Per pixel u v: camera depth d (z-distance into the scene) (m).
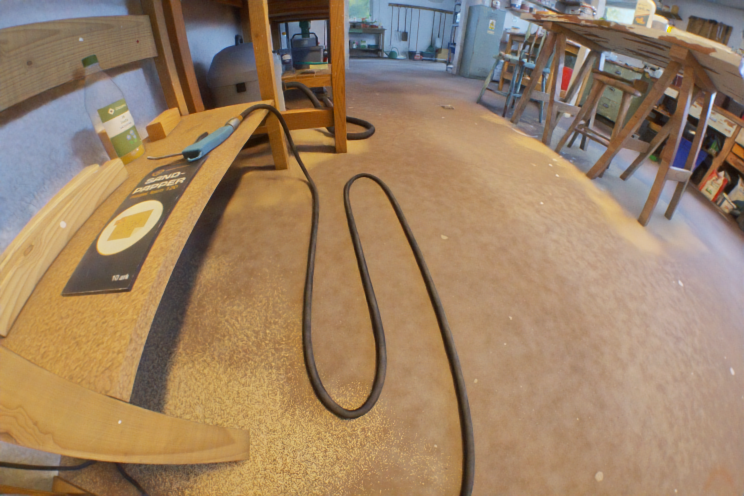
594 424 0.263
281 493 0.219
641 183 1.023
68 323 0.123
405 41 6.098
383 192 0.730
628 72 1.763
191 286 0.459
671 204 0.726
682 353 0.311
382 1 5.147
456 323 0.429
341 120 0.829
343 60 0.676
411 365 0.373
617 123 0.802
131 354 0.127
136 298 0.156
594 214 0.715
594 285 0.485
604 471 0.200
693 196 1.077
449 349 0.383
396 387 0.346
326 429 0.294
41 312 0.121
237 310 0.429
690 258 0.555
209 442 0.181
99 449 0.066
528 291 0.479
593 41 0.863
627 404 0.271
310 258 0.517
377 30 5.356
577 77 1.136
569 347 0.377
